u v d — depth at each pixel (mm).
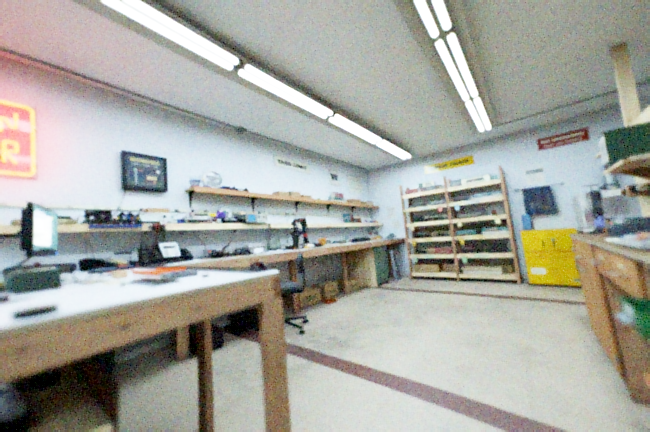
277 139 3757
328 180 4814
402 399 1391
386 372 1665
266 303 907
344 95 2711
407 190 4981
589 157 3689
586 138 3710
